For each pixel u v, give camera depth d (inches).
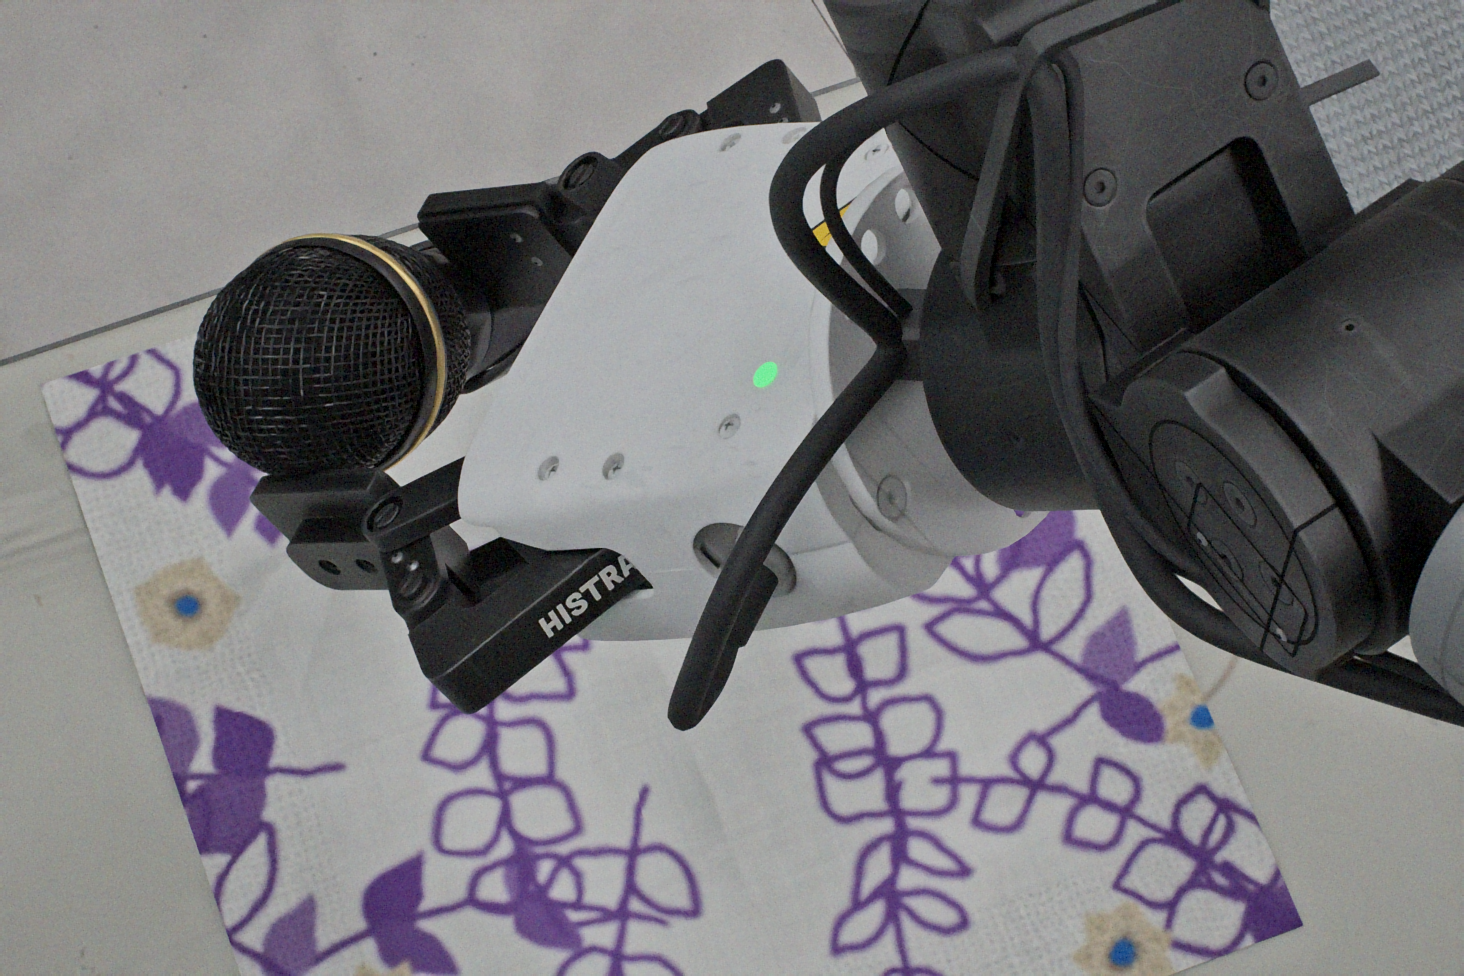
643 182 34.78
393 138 79.57
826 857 40.91
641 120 79.73
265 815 41.08
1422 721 41.58
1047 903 40.77
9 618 41.95
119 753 41.41
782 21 80.56
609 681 41.61
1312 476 26.72
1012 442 30.61
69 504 42.42
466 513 33.57
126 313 78.15
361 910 40.73
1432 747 41.47
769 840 40.98
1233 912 40.77
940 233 29.94
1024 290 29.87
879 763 41.31
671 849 40.96
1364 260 27.40
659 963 40.54
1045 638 41.83
